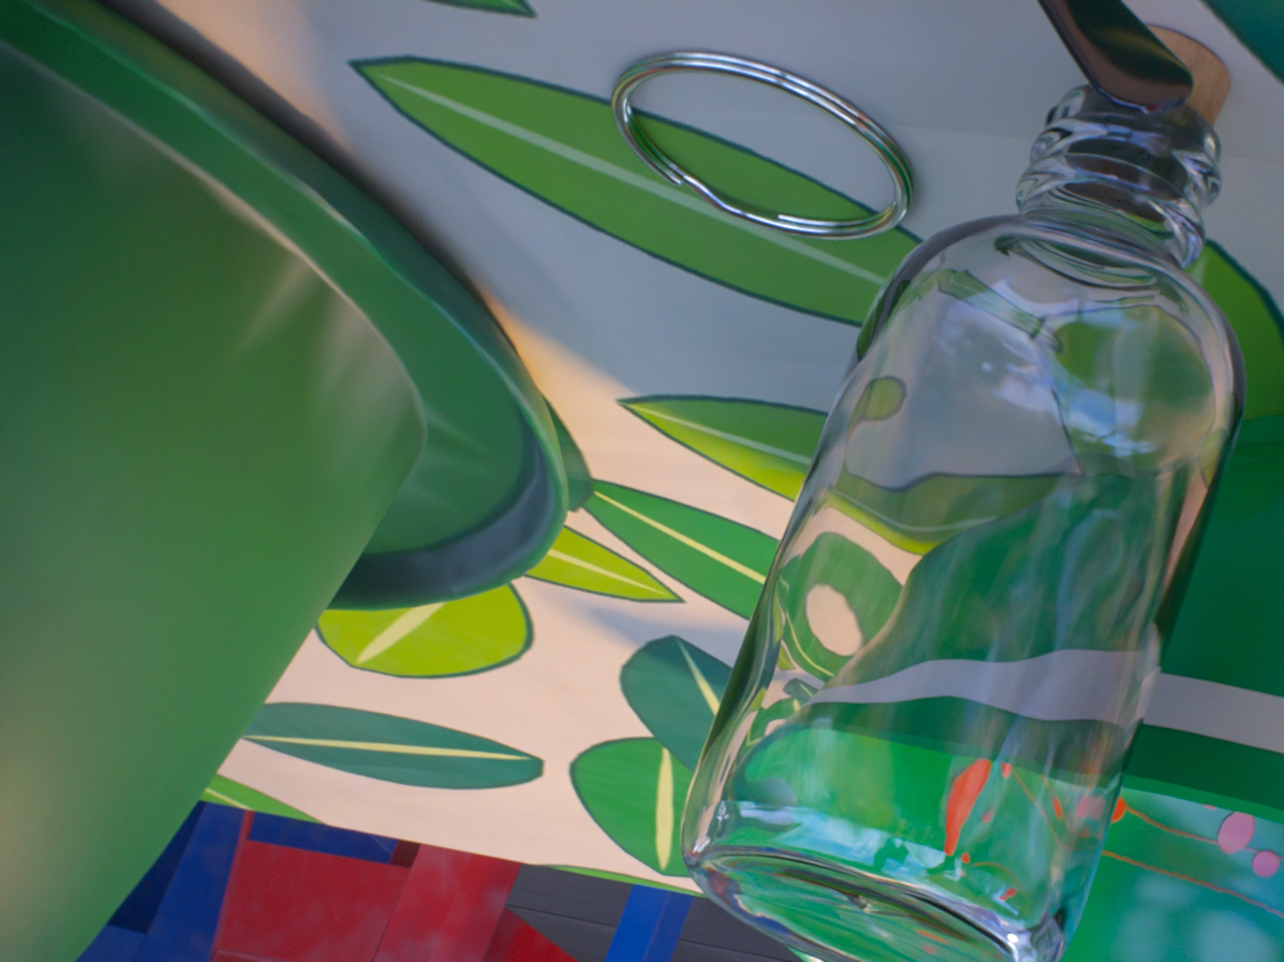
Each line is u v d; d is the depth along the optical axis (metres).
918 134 0.398
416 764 0.715
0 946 0.486
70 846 0.485
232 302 0.470
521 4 0.401
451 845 0.765
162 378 0.465
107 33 0.424
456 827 0.750
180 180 0.458
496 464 0.532
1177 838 0.499
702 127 0.414
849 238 0.423
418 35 0.417
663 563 0.555
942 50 0.378
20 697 0.466
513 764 0.691
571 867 0.748
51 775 0.475
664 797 0.677
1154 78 0.318
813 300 0.447
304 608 0.513
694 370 0.481
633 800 0.686
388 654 0.652
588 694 0.633
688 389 0.488
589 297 0.470
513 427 0.514
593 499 0.540
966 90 0.385
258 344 0.475
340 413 0.495
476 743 0.687
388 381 0.502
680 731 0.635
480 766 0.701
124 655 0.476
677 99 0.410
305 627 0.520
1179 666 0.373
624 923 2.236
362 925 2.385
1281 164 0.376
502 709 0.660
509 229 0.459
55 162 0.447
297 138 0.456
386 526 0.576
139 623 0.476
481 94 0.426
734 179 0.424
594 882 3.722
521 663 0.629
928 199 0.411
